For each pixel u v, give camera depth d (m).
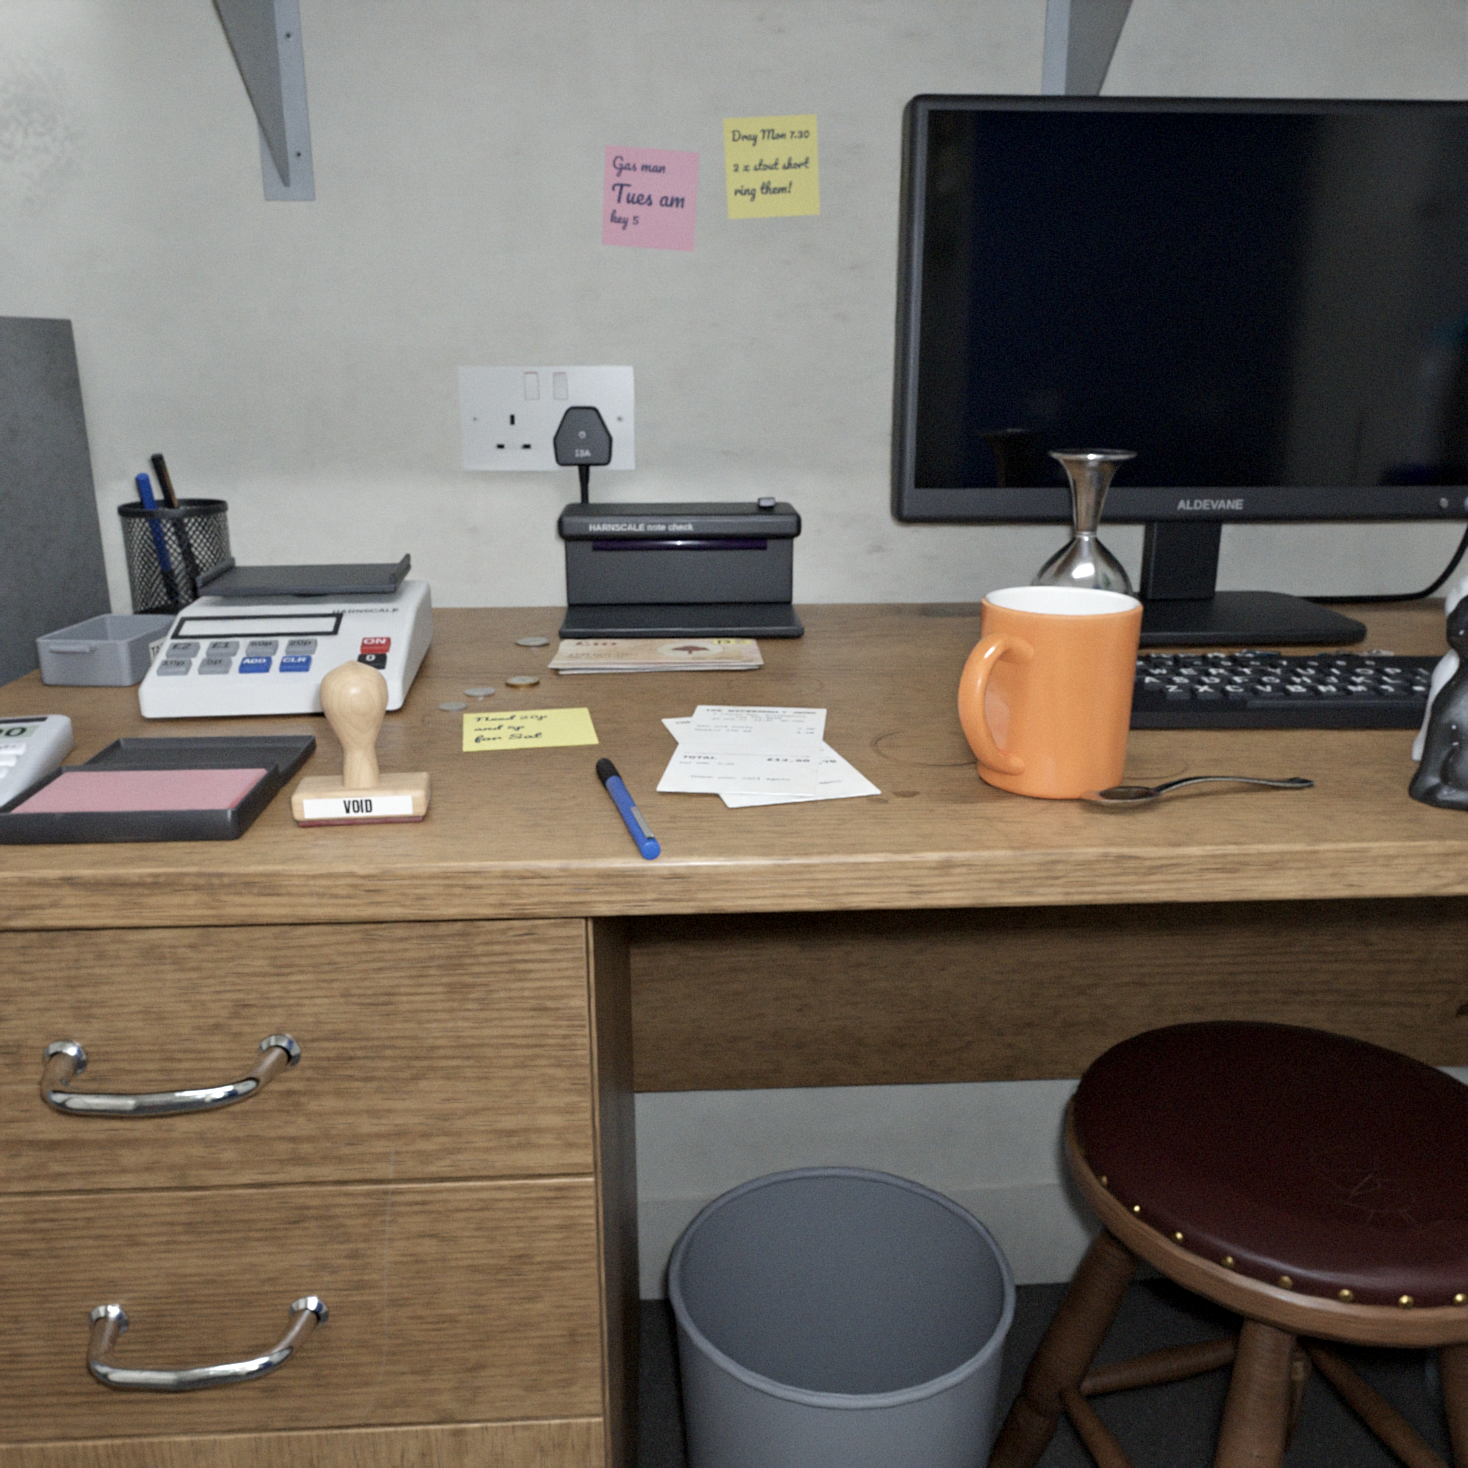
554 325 1.092
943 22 1.044
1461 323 1.003
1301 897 0.605
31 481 0.985
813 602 1.172
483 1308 0.673
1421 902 1.228
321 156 1.045
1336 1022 1.259
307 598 0.910
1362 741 0.755
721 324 1.100
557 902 0.583
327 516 1.126
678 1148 1.325
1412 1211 0.787
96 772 0.653
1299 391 1.010
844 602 1.174
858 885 0.590
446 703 0.827
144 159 1.038
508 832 0.613
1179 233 0.972
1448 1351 0.864
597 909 0.585
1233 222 0.972
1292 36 1.062
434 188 1.057
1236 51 1.063
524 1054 0.633
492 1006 0.625
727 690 0.865
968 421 1.002
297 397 1.096
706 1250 1.042
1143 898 0.600
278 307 1.075
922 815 0.635
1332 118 0.955
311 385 1.094
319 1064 0.628
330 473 1.116
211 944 0.607
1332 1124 0.871
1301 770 0.703
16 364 0.965
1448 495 1.042
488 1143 0.646
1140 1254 0.820
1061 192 0.959
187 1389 0.676
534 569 1.149
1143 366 0.998
